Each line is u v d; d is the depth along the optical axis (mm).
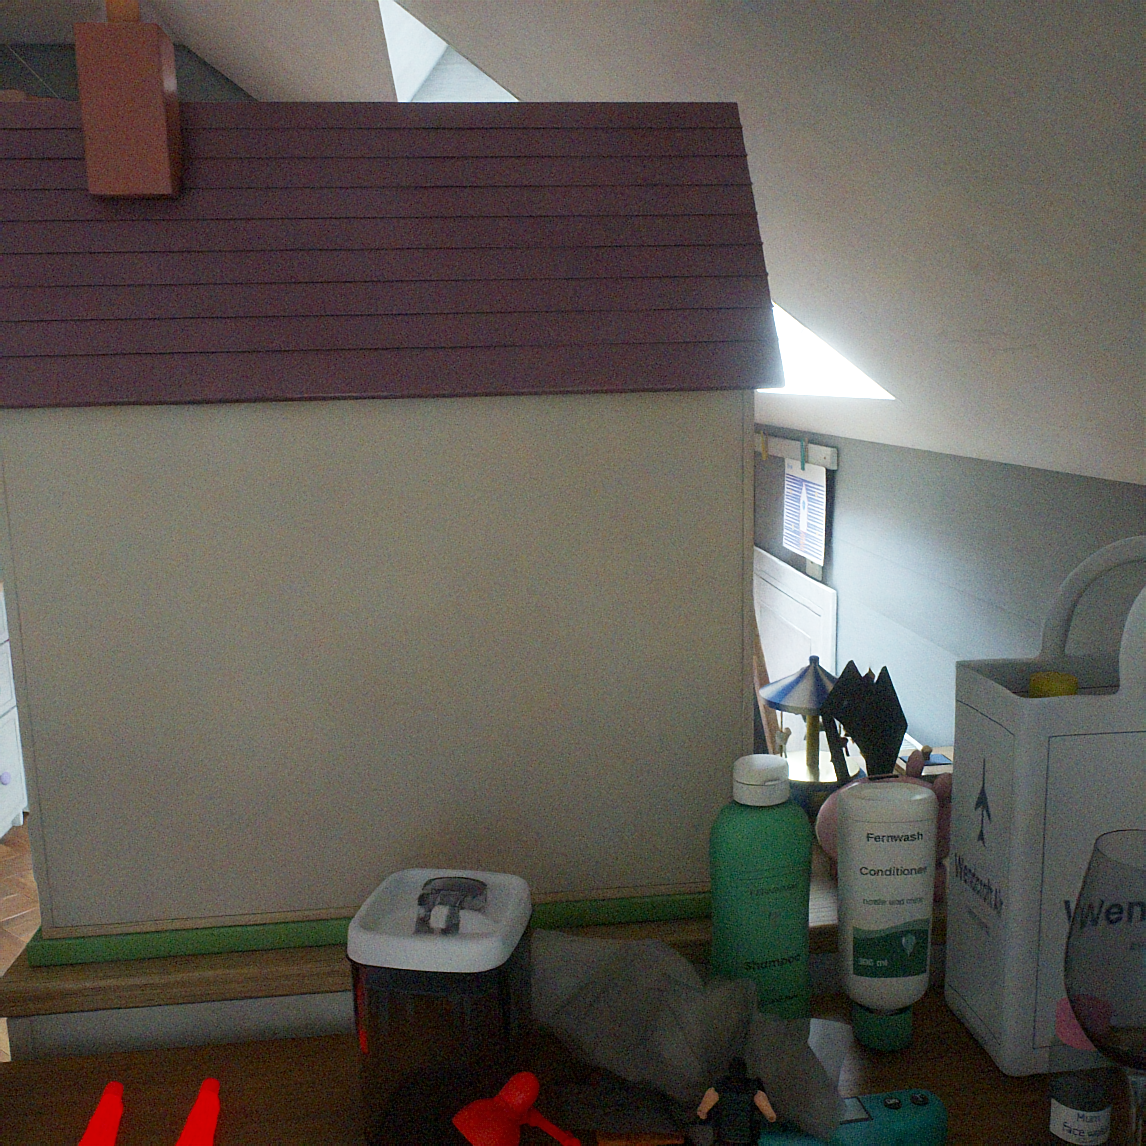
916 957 806
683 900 932
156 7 3449
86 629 847
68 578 839
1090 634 1463
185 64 3911
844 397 1997
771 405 2606
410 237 880
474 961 683
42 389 803
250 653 863
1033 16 672
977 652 1796
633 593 887
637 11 1054
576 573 880
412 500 857
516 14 1290
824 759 1204
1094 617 1452
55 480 826
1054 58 696
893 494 2104
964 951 839
